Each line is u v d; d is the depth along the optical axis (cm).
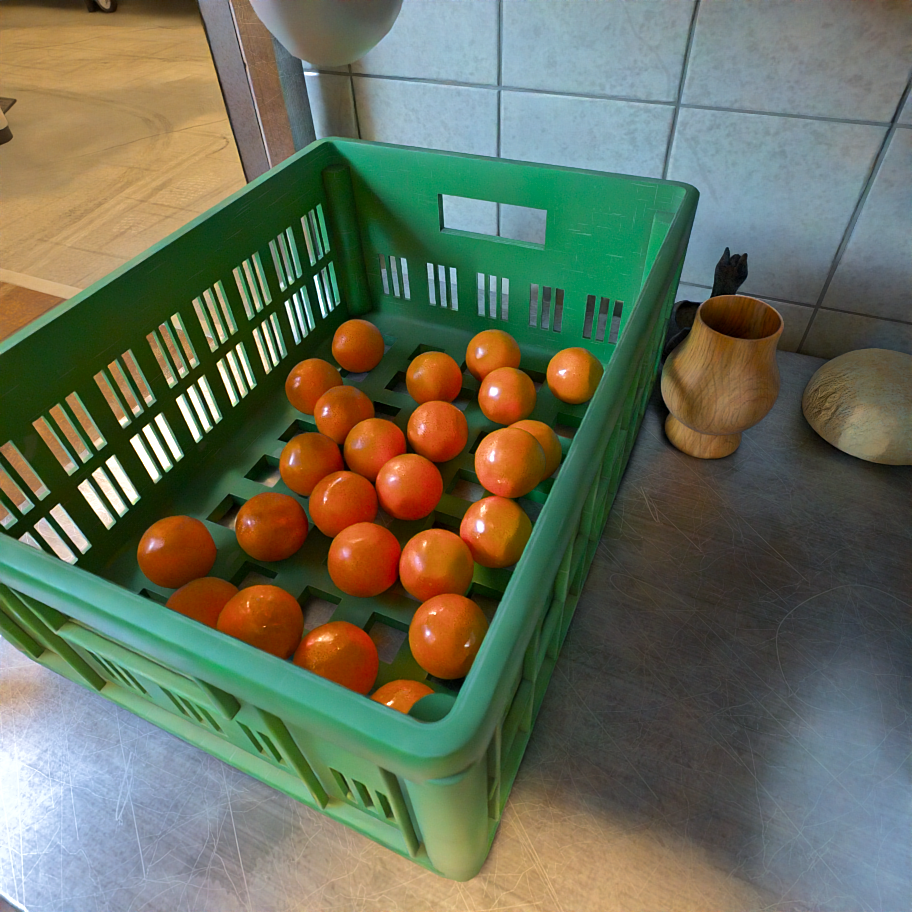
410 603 38.6
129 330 38.0
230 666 19.4
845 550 41.4
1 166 148.9
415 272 55.7
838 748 32.9
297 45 25.6
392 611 38.2
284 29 24.8
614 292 49.0
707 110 48.8
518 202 47.3
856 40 42.4
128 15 262.1
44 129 166.2
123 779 33.2
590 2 47.2
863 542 41.8
